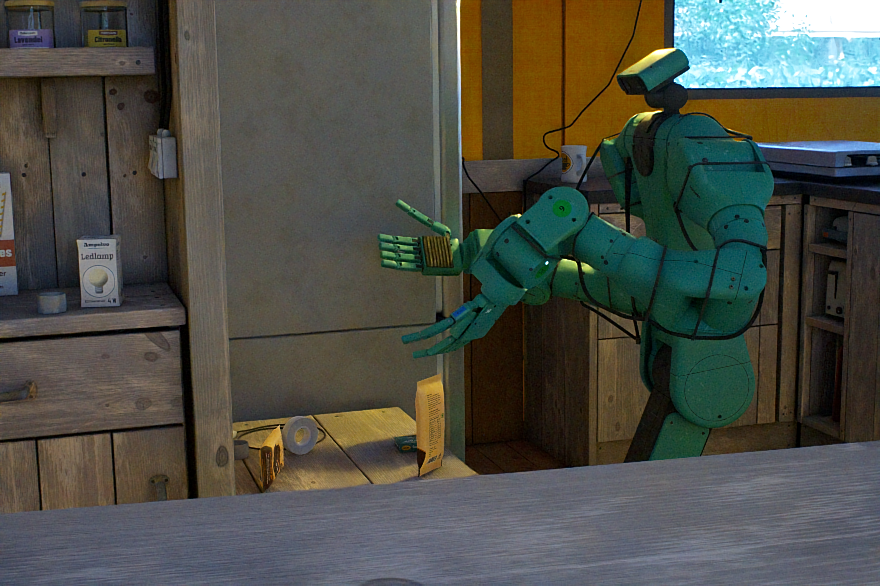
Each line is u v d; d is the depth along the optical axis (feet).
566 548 1.491
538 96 14.356
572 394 13.303
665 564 1.435
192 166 6.197
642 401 13.098
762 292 6.344
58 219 7.060
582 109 14.543
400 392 9.127
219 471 6.477
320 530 1.566
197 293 6.301
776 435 13.867
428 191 8.958
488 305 6.511
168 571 1.436
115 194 7.137
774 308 13.428
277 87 8.512
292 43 8.497
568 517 1.598
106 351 6.337
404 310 9.040
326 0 8.523
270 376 8.807
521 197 14.167
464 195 13.952
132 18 7.017
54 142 6.989
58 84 6.948
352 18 8.598
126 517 1.621
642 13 14.590
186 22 6.080
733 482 1.725
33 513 1.640
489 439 14.504
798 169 13.445
